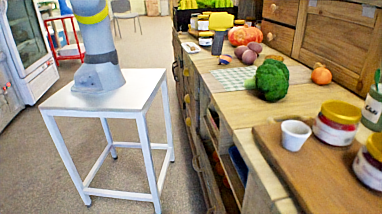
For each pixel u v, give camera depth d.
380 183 0.271
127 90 0.787
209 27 0.936
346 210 0.264
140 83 0.840
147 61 3.057
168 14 8.431
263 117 0.527
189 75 1.125
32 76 1.949
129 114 0.683
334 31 0.666
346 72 0.634
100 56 0.730
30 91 1.896
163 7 7.728
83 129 1.619
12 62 1.718
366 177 0.287
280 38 0.988
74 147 1.432
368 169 0.283
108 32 0.721
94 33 0.688
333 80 0.710
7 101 1.631
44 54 2.252
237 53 0.921
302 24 0.815
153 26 5.902
